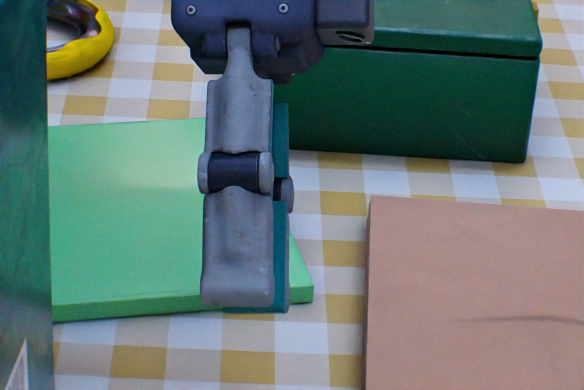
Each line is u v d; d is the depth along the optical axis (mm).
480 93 845
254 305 561
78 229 758
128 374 675
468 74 840
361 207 814
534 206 825
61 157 819
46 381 626
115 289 715
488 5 863
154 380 673
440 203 784
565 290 721
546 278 729
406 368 660
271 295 561
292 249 755
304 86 844
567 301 713
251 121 569
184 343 698
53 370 639
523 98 846
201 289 560
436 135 857
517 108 849
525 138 858
